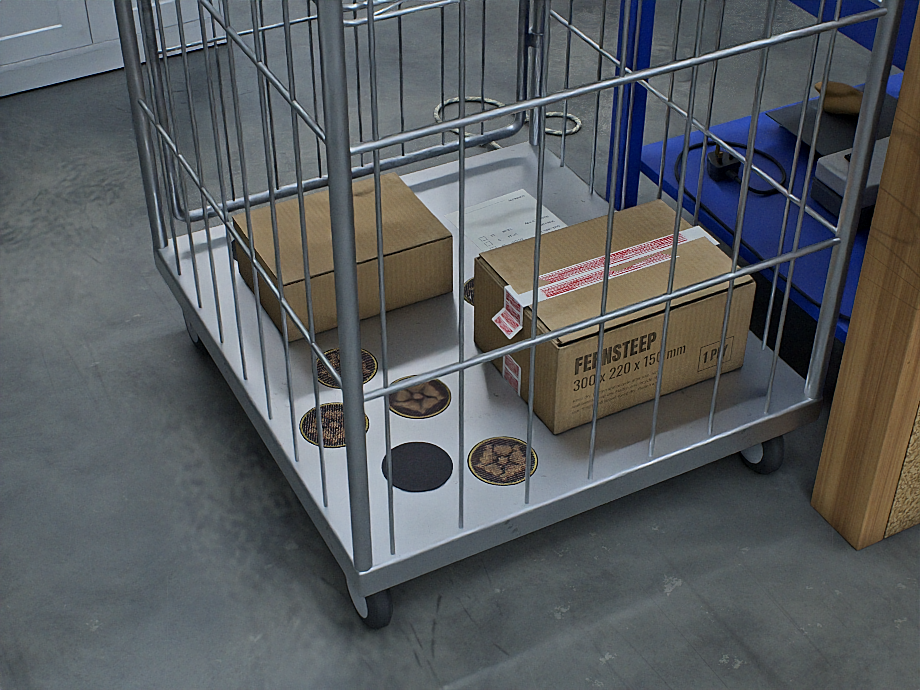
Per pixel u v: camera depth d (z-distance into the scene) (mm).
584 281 1827
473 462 1779
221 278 2086
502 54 3000
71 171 2631
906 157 1579
